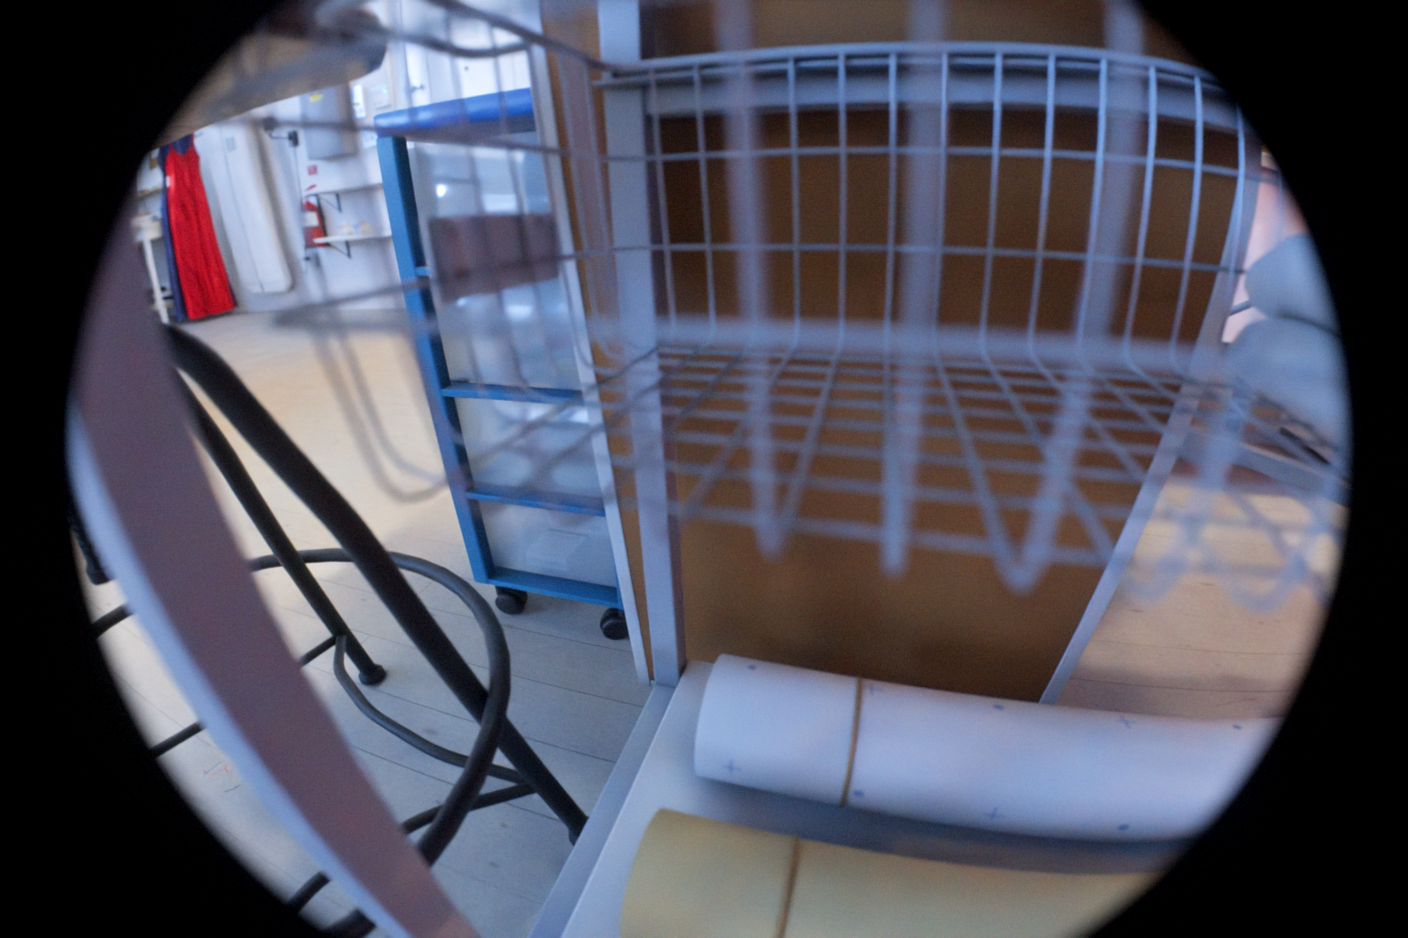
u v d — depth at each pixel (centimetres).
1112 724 32.7
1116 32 25.0
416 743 46.1
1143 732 31.7
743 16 6.7
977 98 26.0
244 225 369.0
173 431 10.2
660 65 27.8
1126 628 74.6
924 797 32.6
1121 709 61.6
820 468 45.2
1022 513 42.3
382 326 10.5
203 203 371.6
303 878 43.7
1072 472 15.9
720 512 14.1
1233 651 67.7
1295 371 6.6
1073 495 14.1
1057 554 12.0
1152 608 78.1
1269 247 85.8
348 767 15.3
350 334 298.3
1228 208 27.8
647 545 44.5
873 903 24.9
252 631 12.3
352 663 71.9
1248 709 57.9
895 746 33.6
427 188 17.3
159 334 9.7
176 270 366.2
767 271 37.9
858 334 8.2
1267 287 6.4
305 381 209.2
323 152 330.0
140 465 9.6
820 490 46.3
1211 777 28.3
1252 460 16.2
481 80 297.1
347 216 360.9
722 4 29.9
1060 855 32.8
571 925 30.5
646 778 40.6
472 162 19.2
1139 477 15.0
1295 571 8.2
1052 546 43.1
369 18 27.1
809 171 33.8
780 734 35.3
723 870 26.9
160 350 9.8
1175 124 26.5
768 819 37.3
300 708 13.7
